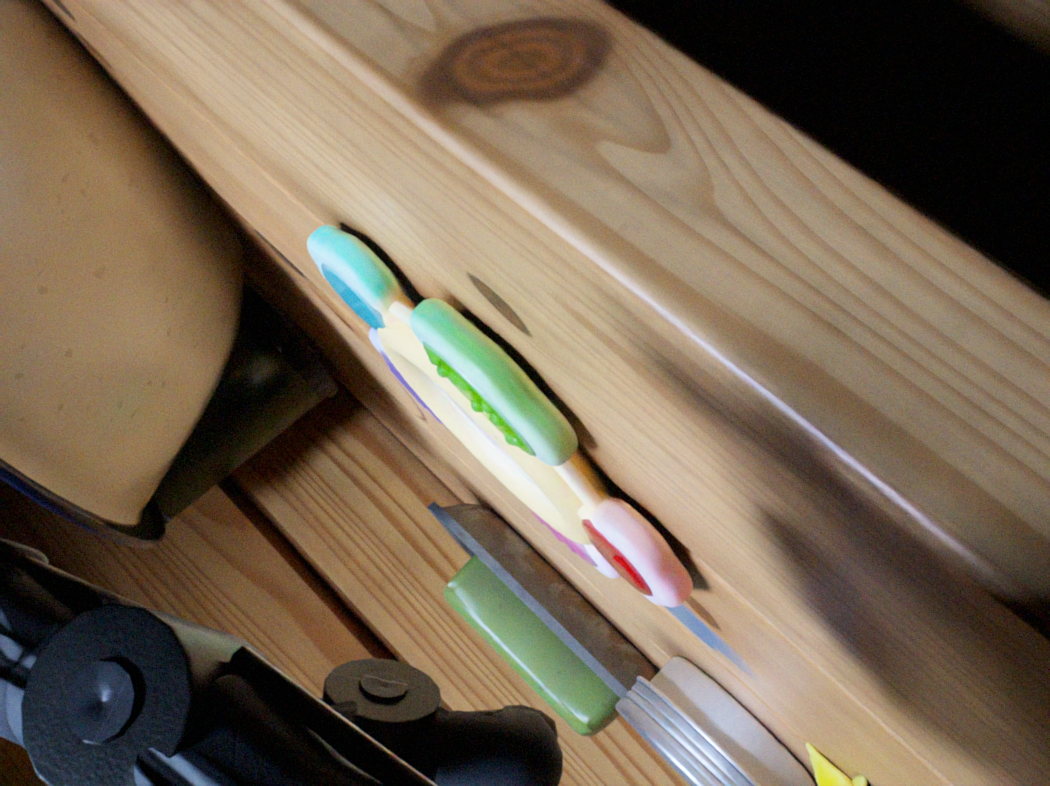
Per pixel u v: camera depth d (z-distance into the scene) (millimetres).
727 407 122
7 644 84
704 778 321
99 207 358
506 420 190
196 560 666
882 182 119
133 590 665
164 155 387
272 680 83
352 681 116
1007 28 163
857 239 116
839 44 167
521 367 193
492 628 492
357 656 627
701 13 174
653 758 580
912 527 106
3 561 90
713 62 170
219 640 86
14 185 335
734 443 130
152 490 451
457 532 484
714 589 216
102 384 375
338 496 666
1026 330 109
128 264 370
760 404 113
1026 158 155
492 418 195
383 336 226
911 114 160
